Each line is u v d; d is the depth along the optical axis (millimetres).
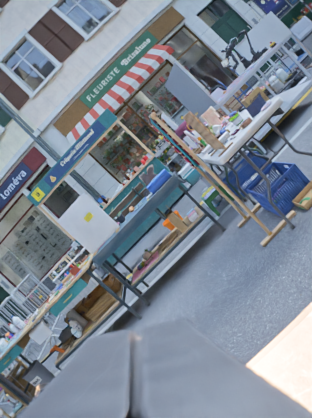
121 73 11005
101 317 3661
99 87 11048
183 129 3229
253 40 6626
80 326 3849
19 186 11422
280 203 2985
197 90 4509
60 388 54
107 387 53
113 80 11030
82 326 3918
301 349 464
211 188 4318
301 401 388
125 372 55
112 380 54
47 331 3596
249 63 5172
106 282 3916
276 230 2624
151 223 7040
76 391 53
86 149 6771
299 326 507
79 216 3633
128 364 57
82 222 3643
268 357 509
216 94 5135
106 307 3684
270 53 4328
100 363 58
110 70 10978
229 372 50
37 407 51
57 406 50
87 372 57
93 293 4203
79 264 3964
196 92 4617
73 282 3491
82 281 3498
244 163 4211
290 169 2696
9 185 11405
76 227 3648
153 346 60
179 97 5547
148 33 10834
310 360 433
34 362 4058
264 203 2977
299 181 2713
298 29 4946
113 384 53
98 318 3696
